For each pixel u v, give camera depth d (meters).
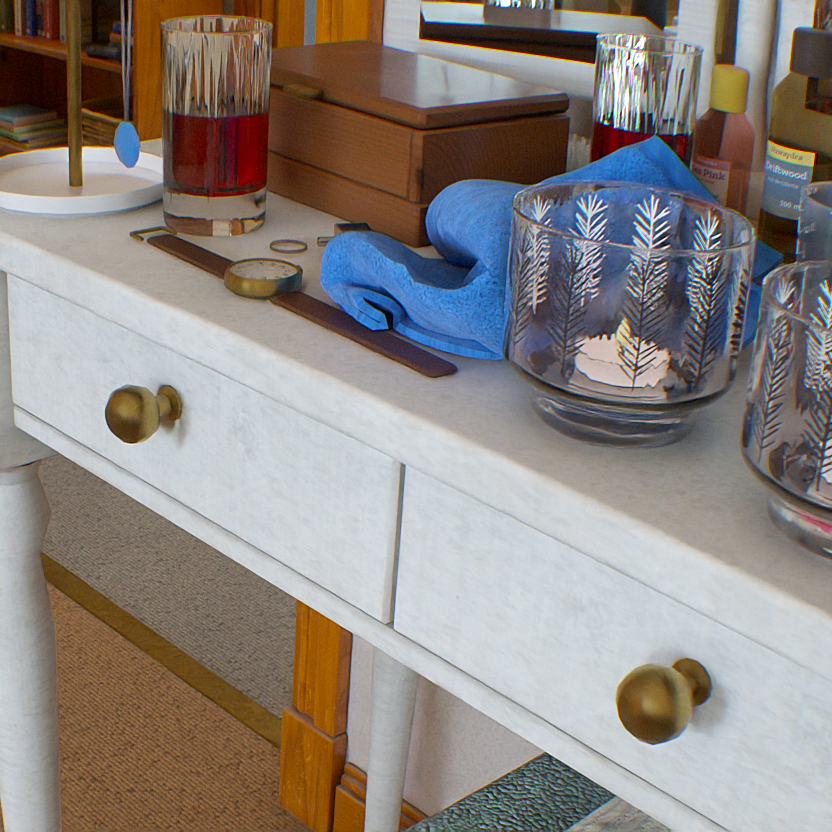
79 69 0.817
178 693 1.763
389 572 0.673
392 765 1.318
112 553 2.053
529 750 1.283
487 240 0.599
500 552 0.611
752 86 0.842
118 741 1.678
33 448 0.927
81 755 1.654
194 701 1.749
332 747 1.476
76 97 0.823
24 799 1.052
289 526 0.719
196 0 3.219
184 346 0.683
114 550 2.060
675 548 0.494
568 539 0.532
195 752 1.662
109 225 0.798
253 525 0.742
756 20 0.822
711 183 0.802
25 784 1.045
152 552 2.056
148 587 1.975
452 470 0.569
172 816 1.564
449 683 0.663
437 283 0.699
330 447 0.677
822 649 0.455
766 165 0.765
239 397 0.720
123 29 0.735
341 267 0.668
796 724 0.513
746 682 0.527
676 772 0.567
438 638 0.657
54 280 0.755
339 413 0.612
